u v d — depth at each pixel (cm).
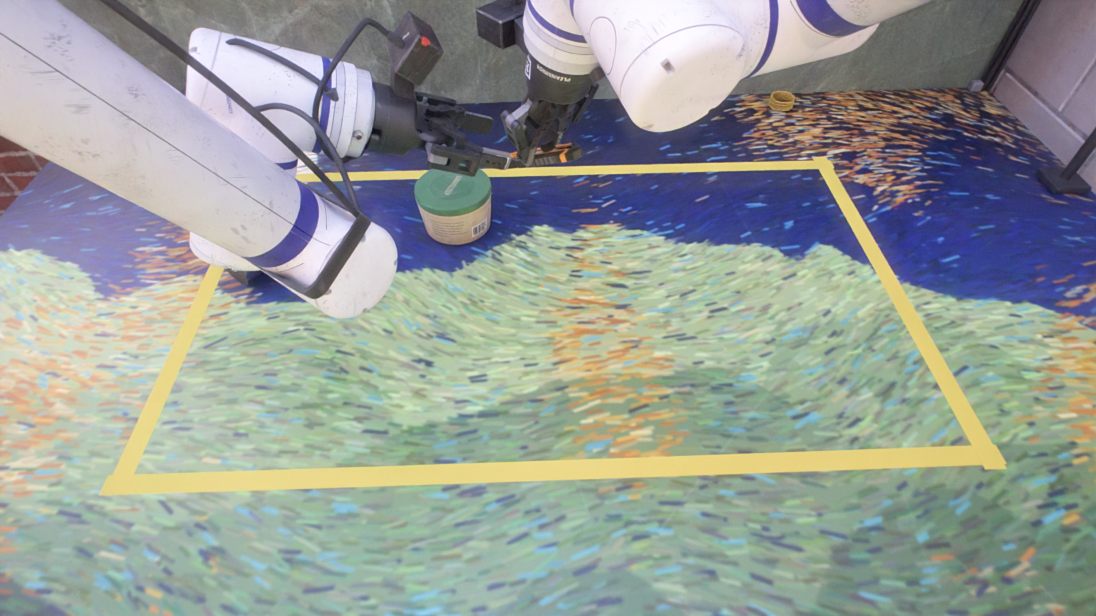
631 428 74.5
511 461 71.9
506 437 74.1
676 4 43.3
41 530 67.5
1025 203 101.4
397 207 104.3
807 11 45.3
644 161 111.7
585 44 57.0
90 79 35.4
